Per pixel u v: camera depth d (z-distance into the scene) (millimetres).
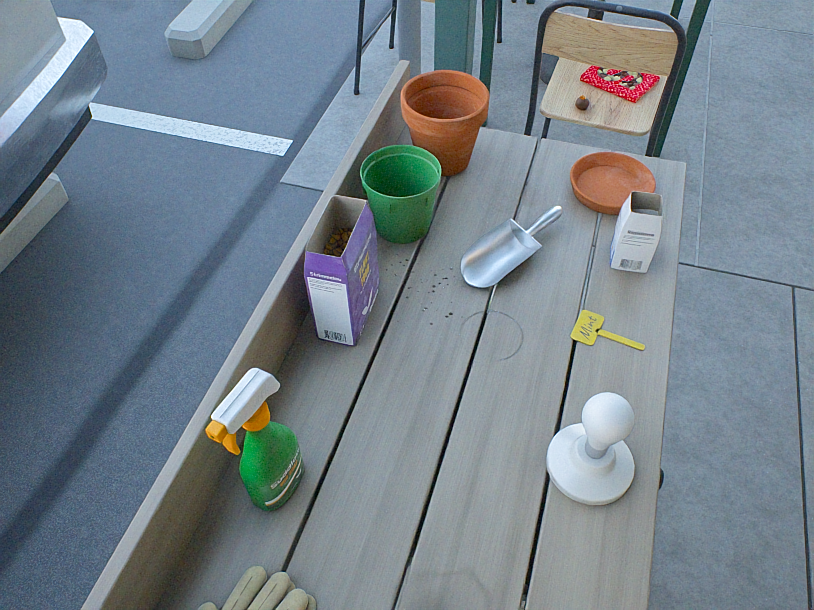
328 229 1000
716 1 3422
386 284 1114
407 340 1042
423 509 877
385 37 3242
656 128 1969
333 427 949
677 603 1618
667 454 1861
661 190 1250
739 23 3285
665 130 2563
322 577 821
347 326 997
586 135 2751
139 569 743
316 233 947
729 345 2089
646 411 959
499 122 2812
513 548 840
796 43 3167
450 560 832
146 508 752
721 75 3009
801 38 3194
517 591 808
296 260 986
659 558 1685
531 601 800
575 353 1025
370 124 1187
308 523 863
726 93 2922
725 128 2769
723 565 1672
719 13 3347
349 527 859
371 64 3097
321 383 995
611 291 1099
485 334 1047
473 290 1104
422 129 1182
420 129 1185
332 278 924
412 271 1132
